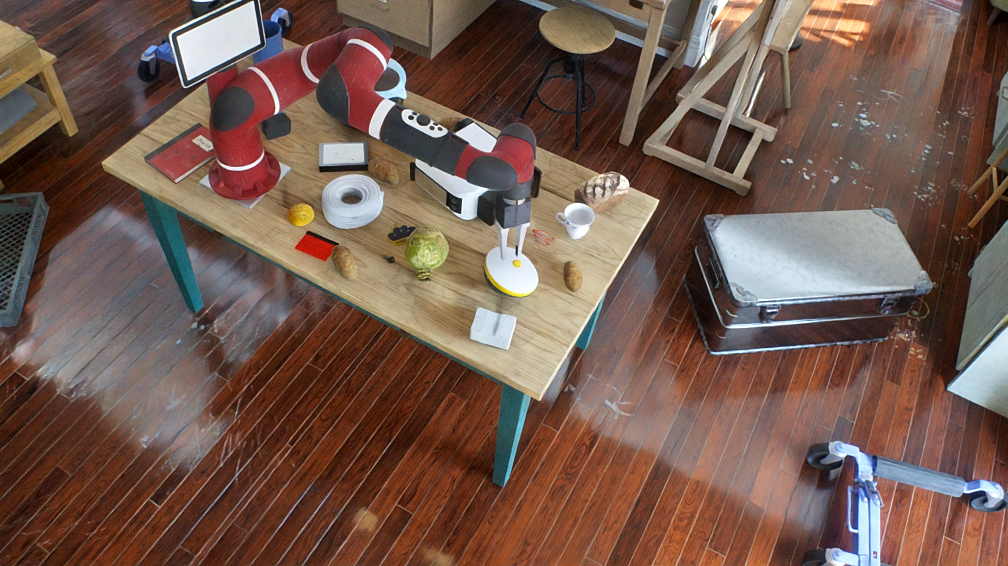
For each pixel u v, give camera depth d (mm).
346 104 1702
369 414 2687
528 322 2060
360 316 2936
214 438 2576
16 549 2276
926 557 2527
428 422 2690
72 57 3735
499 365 1970
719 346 2929
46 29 3861
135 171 2270
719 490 2625
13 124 3157
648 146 3598
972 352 2816
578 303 2113
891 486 2684
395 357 2839
